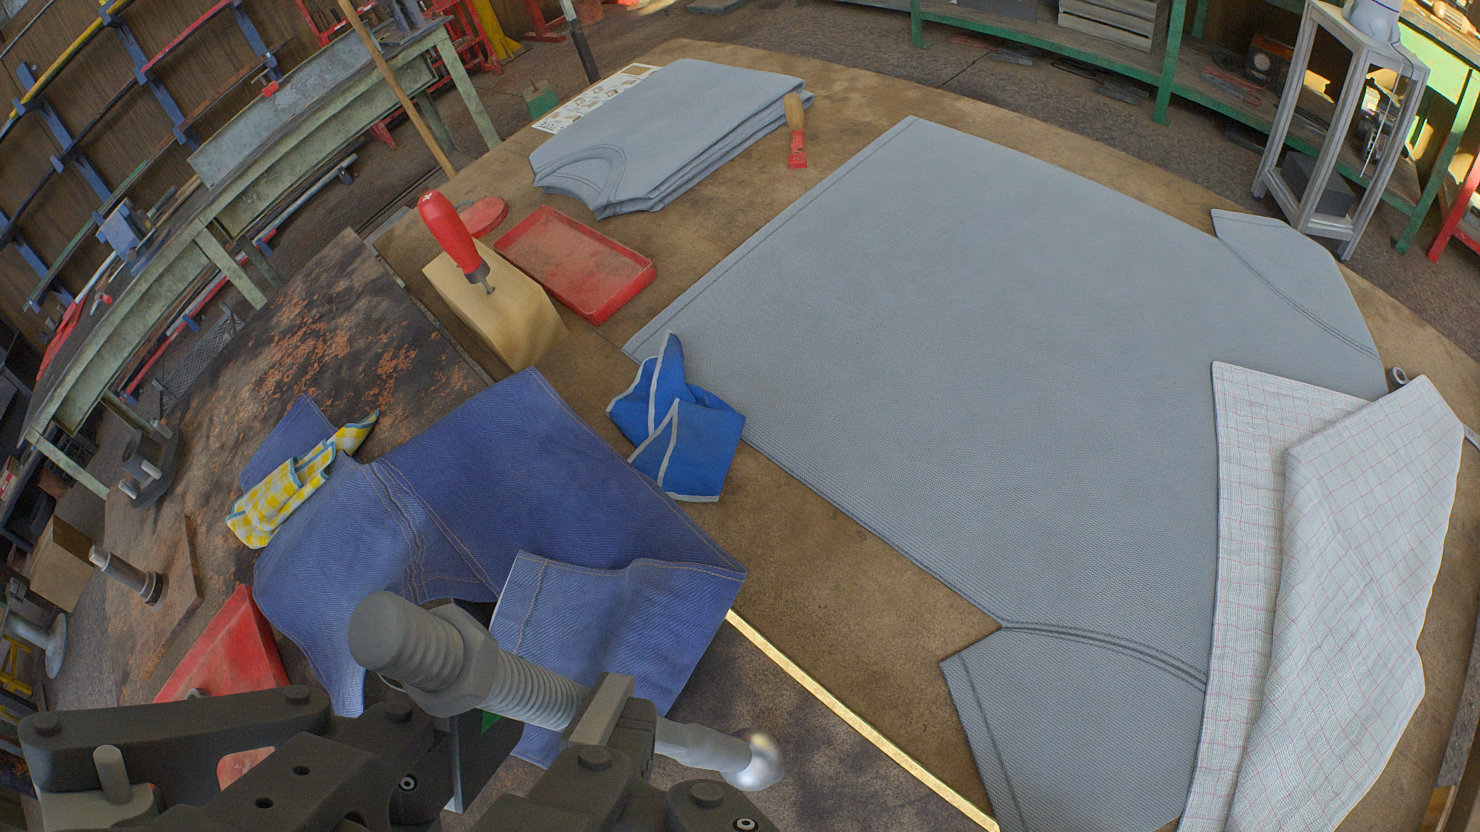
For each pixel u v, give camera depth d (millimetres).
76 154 1700
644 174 700
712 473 477
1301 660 287
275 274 1952
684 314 588
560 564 403
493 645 88
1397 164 1330
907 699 366
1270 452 386
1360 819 221
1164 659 334
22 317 1803
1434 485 317
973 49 2443
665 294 618
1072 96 2103
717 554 398
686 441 500
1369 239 1430
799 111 712
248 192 1381
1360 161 1362
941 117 723
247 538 481
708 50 982
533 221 737
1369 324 429
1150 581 365
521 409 481
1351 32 854
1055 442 440
